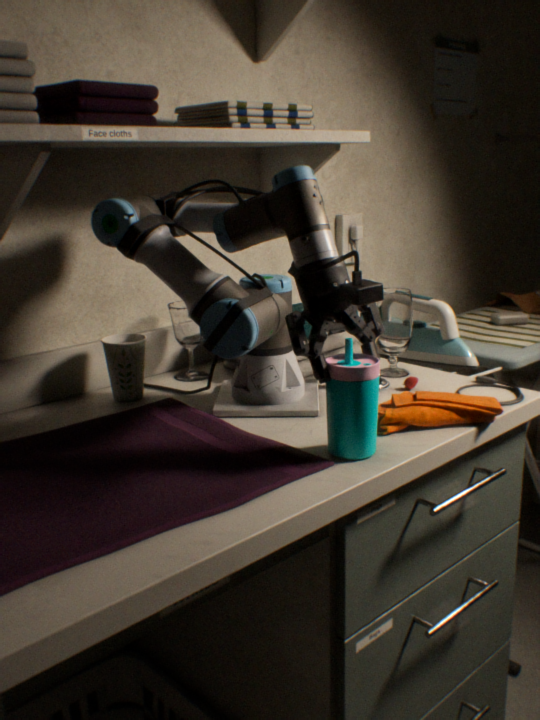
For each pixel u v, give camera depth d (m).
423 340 1.598
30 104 0.992
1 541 0.803
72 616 0.673
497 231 2.298
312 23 1.597
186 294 1.106
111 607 0.692
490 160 2.197
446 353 1.570
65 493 0.918
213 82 1.442
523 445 1.298
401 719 1.166
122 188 1.342
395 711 1.148
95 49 1.258
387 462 1.000
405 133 1.890
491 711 1.407
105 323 1.368
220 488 0.919
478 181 2.171
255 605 1.135
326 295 1.004
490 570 1.295
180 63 1.381
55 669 0.708
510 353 1.620
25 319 1.256
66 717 1.349
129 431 1.128
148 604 0.724
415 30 1.845
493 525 1.272
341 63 1.682
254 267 1.605
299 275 0.983
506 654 1.409
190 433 1.114
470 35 2.013
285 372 1.223
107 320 1.370
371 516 1.006
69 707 1.352
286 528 0.851
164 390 1.345
